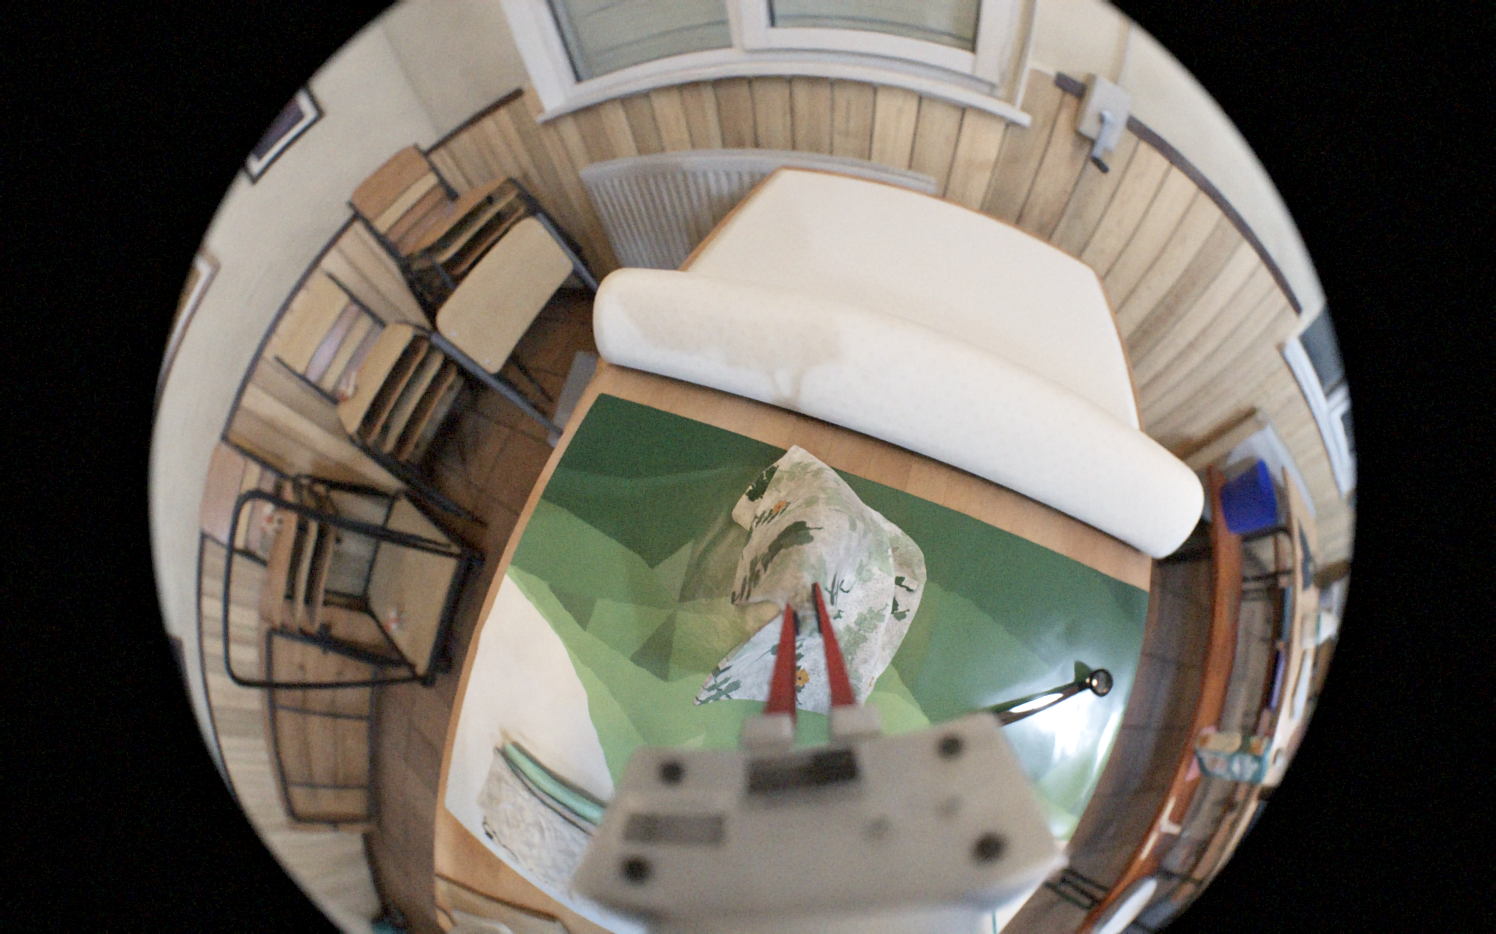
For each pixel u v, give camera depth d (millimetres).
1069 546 276
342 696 723
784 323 275
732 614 294
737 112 550
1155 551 223
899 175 550
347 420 595
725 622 293
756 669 247
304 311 405
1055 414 223
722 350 303
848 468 328
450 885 155
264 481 387
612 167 701
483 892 169
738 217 494
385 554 1011
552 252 579
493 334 525
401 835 627
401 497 1093
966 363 241
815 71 385
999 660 252
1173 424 658
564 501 346
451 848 196
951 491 310
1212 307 281
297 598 407
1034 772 203
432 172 598
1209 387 441
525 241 512
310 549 451
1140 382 659
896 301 395
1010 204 511
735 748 254
